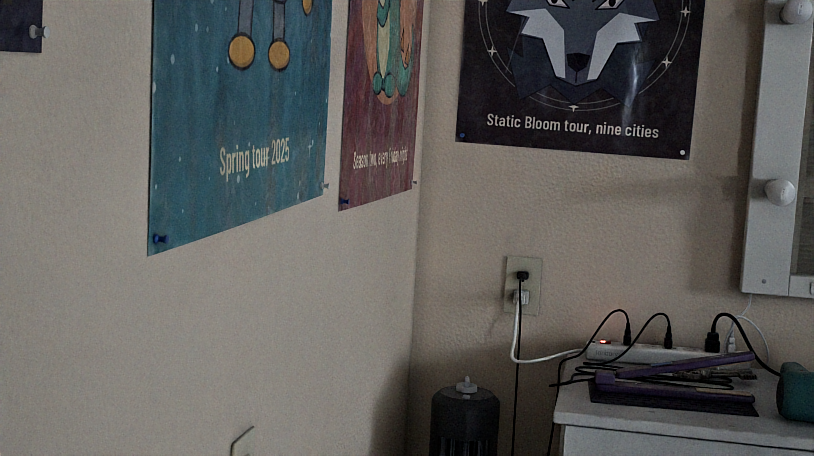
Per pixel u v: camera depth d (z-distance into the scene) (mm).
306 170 1425
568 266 2210
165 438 1035
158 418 1015
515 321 2140
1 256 735
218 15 1083
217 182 1113
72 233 829
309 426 1541
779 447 1715
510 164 2212
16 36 730
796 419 1771
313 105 1433
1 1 708
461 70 2209
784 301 2136
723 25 2107
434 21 2213
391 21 1857
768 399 1914
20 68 741
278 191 1313
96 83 848
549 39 2170
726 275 2152
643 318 2192
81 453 870
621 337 2204
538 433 2257
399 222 2068
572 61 2165
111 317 904
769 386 2007
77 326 848
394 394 2147
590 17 2152
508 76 2193
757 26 2095
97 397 890
